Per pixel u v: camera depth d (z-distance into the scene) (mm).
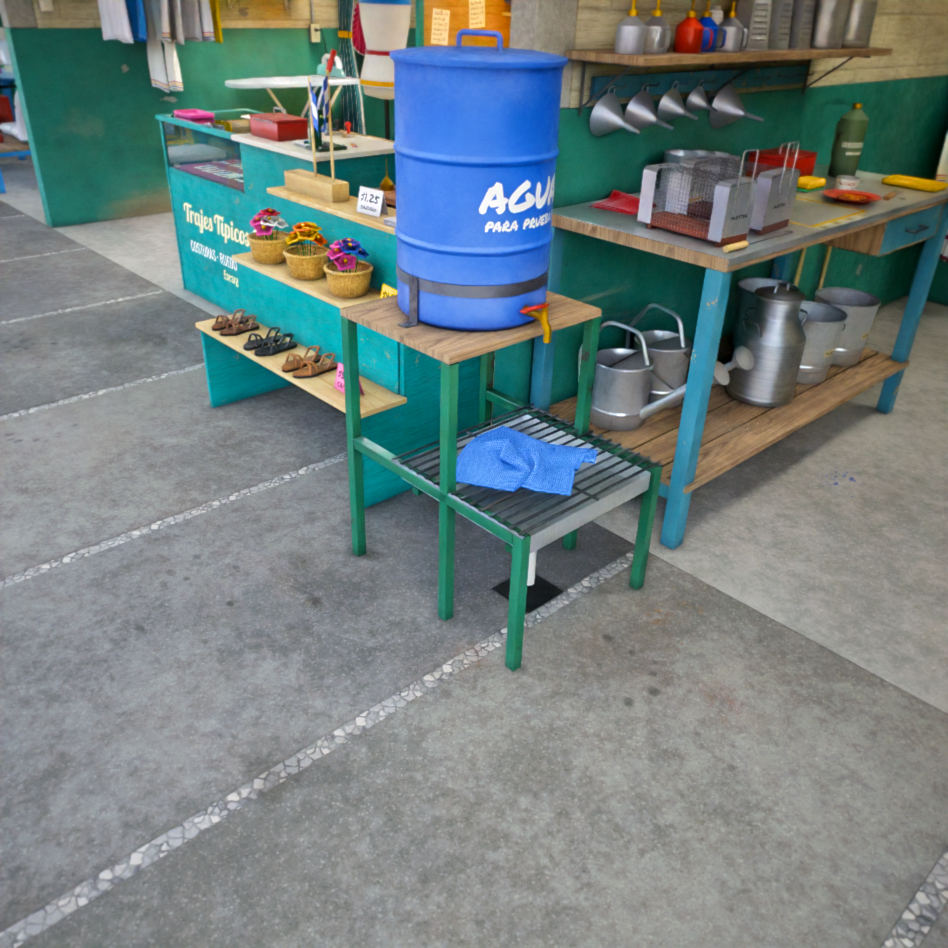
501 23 6063
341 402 2552
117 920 1481
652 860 1618
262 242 2952
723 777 1796
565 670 2064
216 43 5749
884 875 1606
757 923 1514
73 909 1498
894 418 3382
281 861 1591
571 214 2441
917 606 2329
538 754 1834
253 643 2111
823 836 1677
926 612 2307
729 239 2183
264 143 3457
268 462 2908
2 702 1914
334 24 6280
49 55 5105
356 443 2244
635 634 2188
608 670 2068
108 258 4942
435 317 1967
